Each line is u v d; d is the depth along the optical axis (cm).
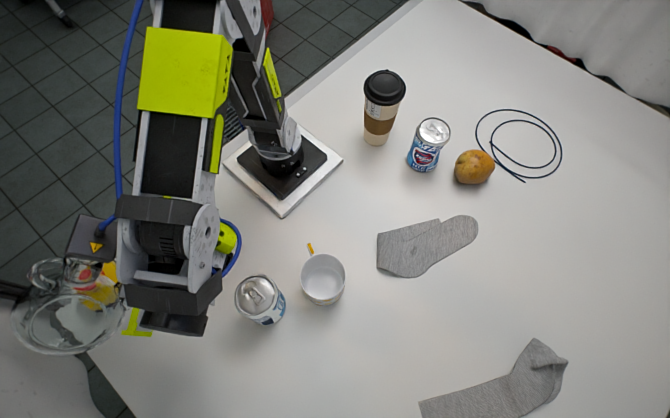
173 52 30.6
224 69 31.7
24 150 161.9
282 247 69.7
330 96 85.8
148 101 30.7
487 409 58.5
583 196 75.9
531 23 95.1
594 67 89.6
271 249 69.4
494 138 81.7
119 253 30.6
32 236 144.9
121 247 30.6
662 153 81.0
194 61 30.6
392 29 96.1
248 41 36.9
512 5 95.0
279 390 59.2
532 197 75.5
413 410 58.5
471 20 98.2
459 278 67.9
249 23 36.7
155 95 30.7
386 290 66.6
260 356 61.4
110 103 174.2
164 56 30.6
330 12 205.1
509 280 67.9
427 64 90.9
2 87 176.8
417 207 73.9
